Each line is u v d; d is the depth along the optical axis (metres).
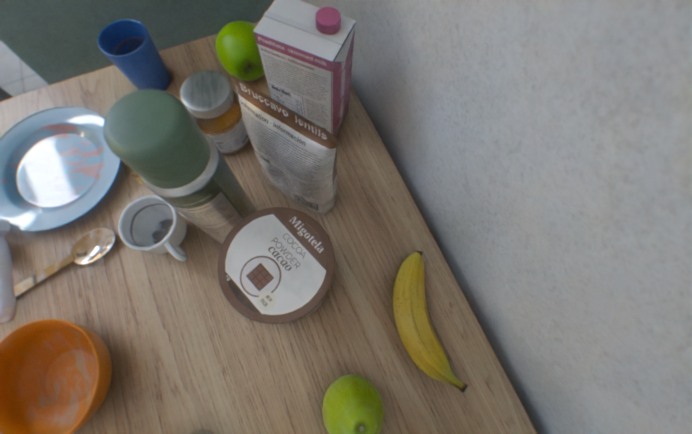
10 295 0.377
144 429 0.363
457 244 0.436
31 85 1.372
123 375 0.379
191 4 0.698
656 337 0.213
